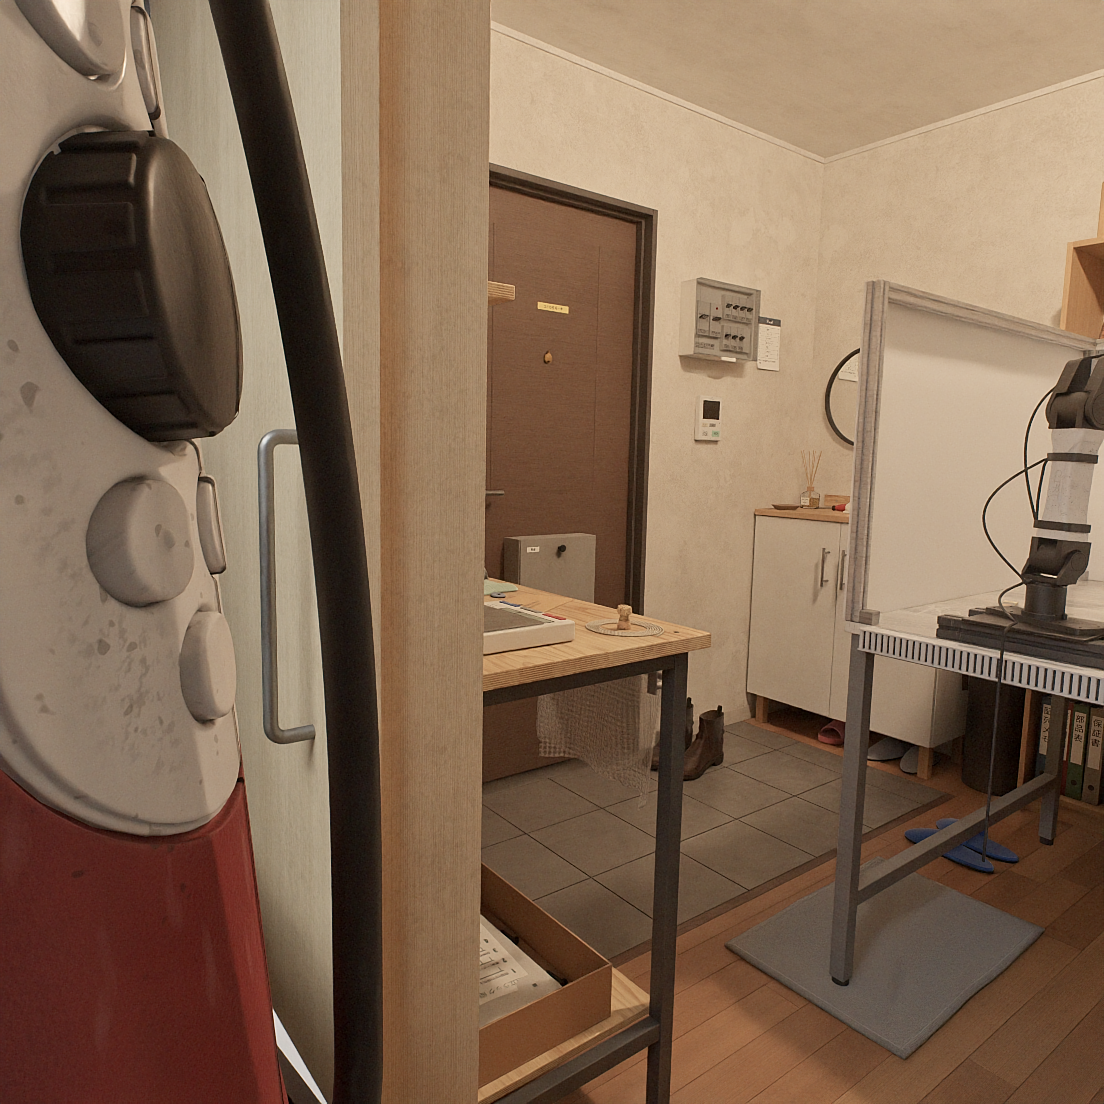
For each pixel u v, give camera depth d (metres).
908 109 2.869
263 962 0.104
